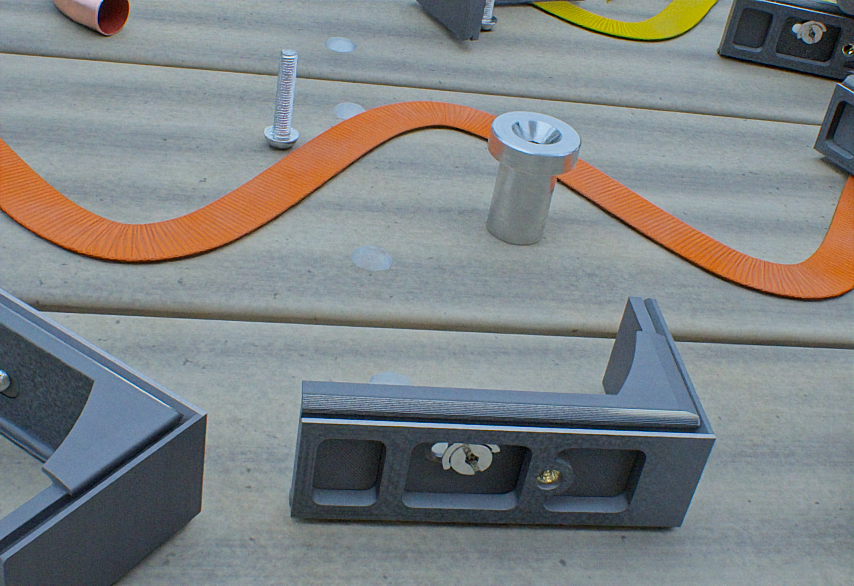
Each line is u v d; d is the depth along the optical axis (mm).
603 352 442
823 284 504
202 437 321
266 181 500
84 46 586
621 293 477
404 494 349
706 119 635
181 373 393
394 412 330
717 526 373
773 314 483
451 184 529
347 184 514
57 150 499
